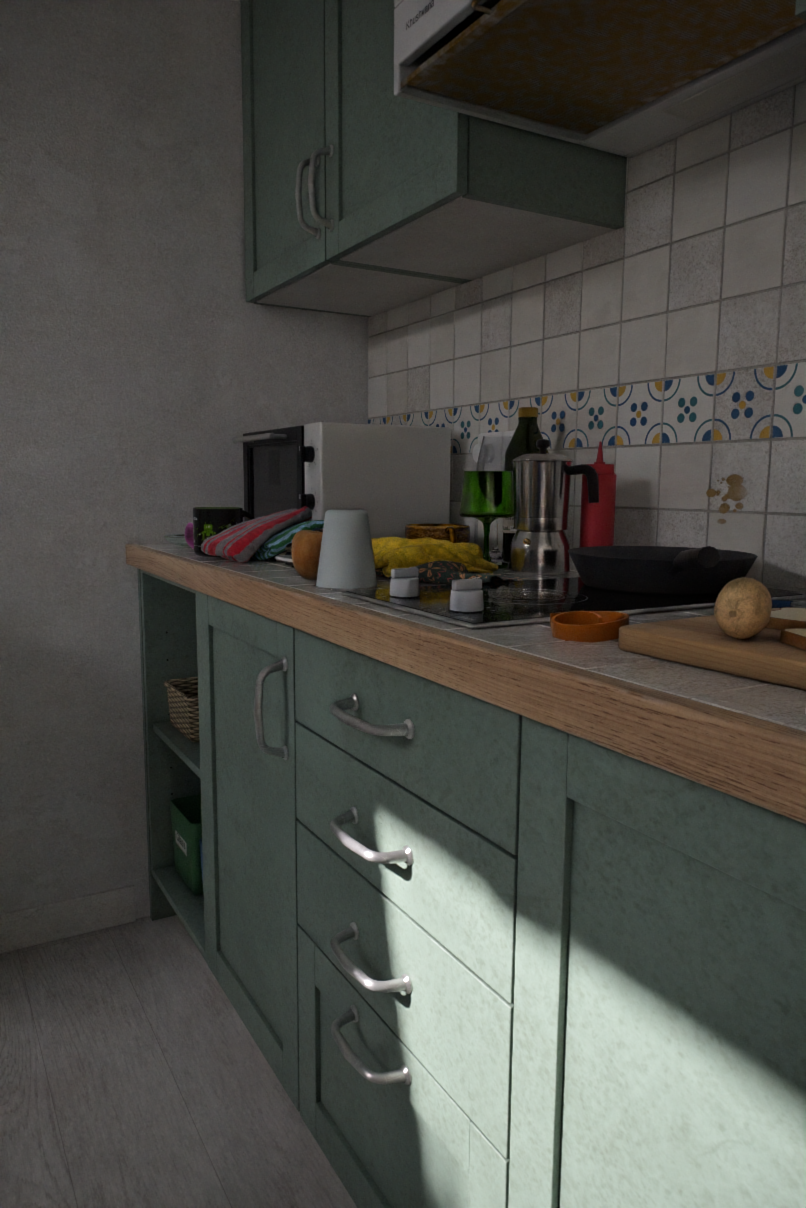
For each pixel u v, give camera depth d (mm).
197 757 1726
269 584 1171
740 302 1200
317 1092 1197
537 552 1318
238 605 1272
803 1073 518
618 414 1419
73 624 1900
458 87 1126
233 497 2046
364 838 1008
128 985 1786
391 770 938
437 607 930
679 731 543
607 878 659
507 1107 784
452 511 1871
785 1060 529
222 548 1478
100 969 1843
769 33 986
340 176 1540
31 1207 1238
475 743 791
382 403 2112
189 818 2019
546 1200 741
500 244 1486
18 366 1781
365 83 1447
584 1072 698
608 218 1362
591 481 1293
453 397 1842
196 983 1795
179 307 1928
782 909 524
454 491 1859
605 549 1241
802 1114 521
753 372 1189
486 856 787
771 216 1149
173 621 1963
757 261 1172
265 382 2050
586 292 1465
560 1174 734
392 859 905
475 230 1405
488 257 1572
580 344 1486
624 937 647
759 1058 546
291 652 1169
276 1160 1328
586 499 1338
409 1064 946
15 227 1747
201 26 1876
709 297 1245
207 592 1403
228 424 2018
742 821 536
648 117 1204
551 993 716
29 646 1861
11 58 1706
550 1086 725
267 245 1868
